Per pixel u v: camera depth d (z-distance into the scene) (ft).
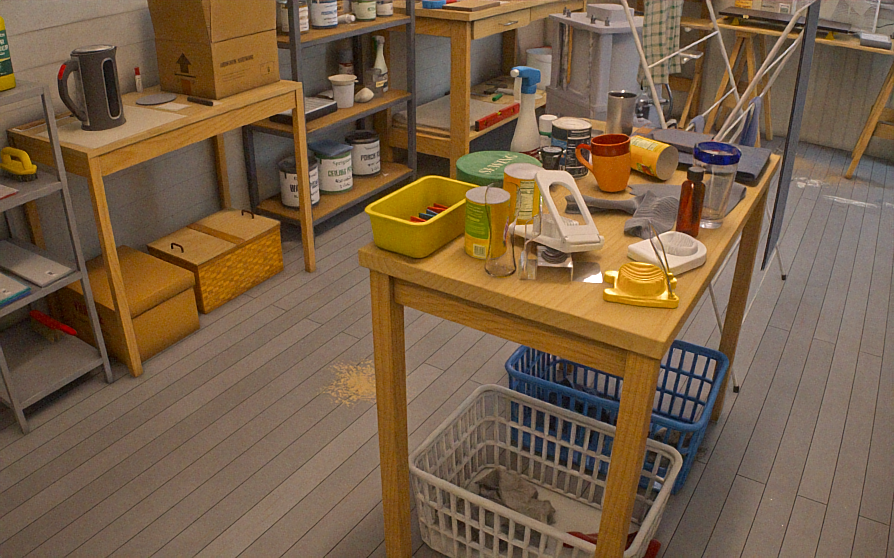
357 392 7.372
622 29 10.514
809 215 11.508
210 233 9.076
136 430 6.755
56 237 8.032
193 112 7.498
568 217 4.653
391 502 5.083
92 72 6.735
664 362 7.846
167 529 5.669
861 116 14.272
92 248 8.491
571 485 6.208
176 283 7.902
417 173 12.967
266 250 9.323
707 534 5.660
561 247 3.977
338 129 11.936
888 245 10.526
